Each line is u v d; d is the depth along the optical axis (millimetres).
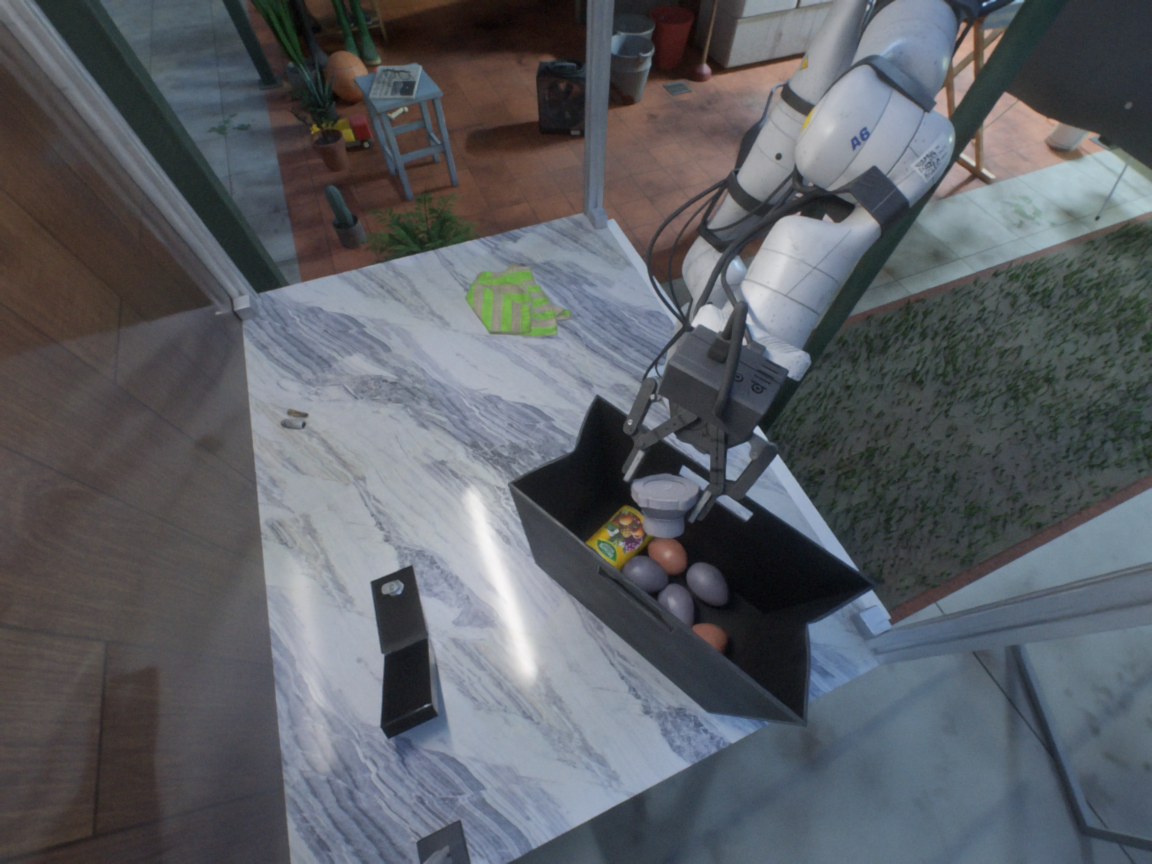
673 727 720
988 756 1300
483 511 885
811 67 534
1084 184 2626
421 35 3391
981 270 2272
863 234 350
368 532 862
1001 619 535
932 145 325
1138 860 1196
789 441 1781
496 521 876
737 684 518
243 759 616
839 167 345
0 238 528
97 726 445
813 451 1762
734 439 428
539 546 712
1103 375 1960
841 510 1648
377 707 726
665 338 1102
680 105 2972
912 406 1869
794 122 567
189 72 3077
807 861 1185
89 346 603
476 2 3684
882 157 332
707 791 1252
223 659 645
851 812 1235
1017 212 2492
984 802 1250
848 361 1976
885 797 1252
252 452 933
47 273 577
